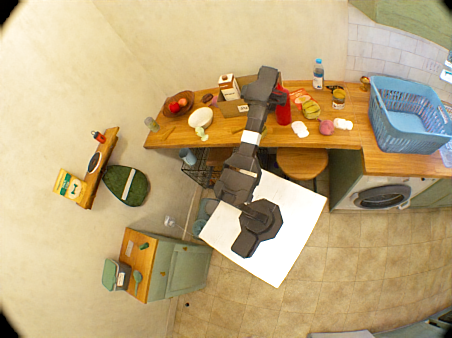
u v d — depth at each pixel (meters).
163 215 1.353
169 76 1.107
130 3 0.557
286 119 0.792
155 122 1.096
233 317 1.216
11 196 0.313
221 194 0.446
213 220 0.892
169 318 1.261
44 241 0.458
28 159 0.411
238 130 0.888
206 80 1.109
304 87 0.908
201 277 1.317
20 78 0.279
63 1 0.285
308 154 0.997
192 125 0.976
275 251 0.730
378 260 1.025
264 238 0.765
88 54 0.616
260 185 0.895
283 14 0.596
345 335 0.747
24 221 0.368
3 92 0.207
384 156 0.598
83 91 0.659
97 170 0.699
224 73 1.031
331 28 0.582
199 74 1.066
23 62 0.261
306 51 0.758
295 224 0.755
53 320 0.315
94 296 0.657
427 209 0.959
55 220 0.543
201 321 1.262
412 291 0.702
